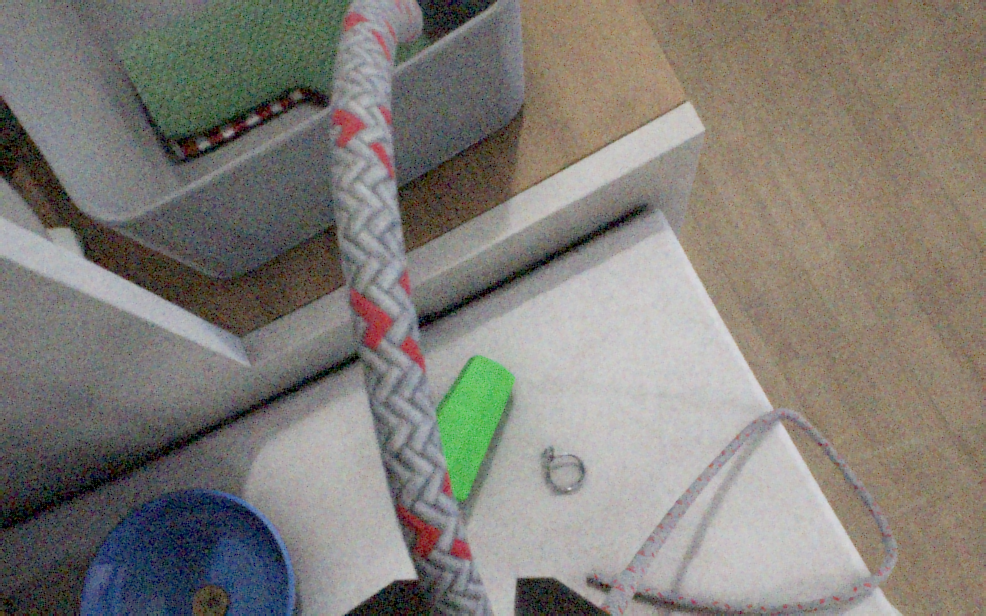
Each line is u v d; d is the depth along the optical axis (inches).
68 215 13.56
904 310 44.98
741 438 11.69
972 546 42.73
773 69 48.14
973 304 44.50
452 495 2.01
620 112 12.40
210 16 13.13
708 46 48.97
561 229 13.11
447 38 9.94
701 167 47.97
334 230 12.86
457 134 11.99
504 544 13.05
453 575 2.02
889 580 43.06
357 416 13.77
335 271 12.76
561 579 12.82
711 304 13.17
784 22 48.43
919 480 43.57
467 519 13.20
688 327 13.10
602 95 12.49
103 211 10.62
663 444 12.89
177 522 13.46
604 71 12.54
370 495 13.52
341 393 13.87
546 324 13.49
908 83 46.80
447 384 13.60
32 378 10.28
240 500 12.75
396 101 10.47
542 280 13.61
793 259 46.33
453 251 12.50
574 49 12.66
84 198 10.42
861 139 46.75
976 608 42.30
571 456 12.87
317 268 12.81
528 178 12.48
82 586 12.93
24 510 14.57
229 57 12.95
